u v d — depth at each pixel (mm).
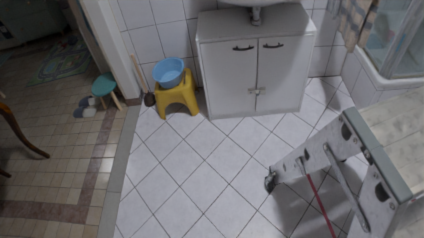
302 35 999
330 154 506
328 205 1026
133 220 1100
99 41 1219
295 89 1250
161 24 1281
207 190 1167
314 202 1048
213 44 1041
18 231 1088
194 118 1478
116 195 1196
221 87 1238
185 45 1392
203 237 1019
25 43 2702
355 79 1345
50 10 2373
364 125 393
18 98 1935
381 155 350
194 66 1513
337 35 1320
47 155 1389
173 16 1247
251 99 1307
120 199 1179
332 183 1091
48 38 2724
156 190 1196
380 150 356
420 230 454
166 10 1218
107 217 1118
